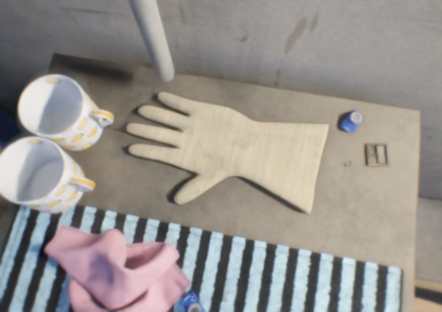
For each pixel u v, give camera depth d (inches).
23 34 23.16
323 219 19.42
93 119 18.91
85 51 23.99
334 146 20.44
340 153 20.33
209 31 19.06
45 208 17.62
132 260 18.62
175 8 17.61
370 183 19.91
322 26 16.98
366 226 19.33
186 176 20.02
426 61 18.30
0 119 19.91
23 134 22.30
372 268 18.63
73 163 18.27
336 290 18.37
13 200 16.10
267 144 20.27
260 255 18.80
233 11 17.04
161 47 16.05
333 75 21.35
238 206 19.60
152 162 20.22
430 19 15.26
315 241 19.14
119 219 19.27
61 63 21.75
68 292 17.98
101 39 21.99
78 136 18.40
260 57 20.77
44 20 20.95
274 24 17.48
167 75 18.61
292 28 17.54
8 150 16.99
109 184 19.91
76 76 21.54
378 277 18.52
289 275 18.55
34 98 18.54
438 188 44.12
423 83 20.46
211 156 20.07
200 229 19.14
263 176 19.38
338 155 20.31
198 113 20.27
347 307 18.17
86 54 24.42
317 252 18.99
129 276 16.67
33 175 19.64
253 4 16.30
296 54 19.79
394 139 20.53
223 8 16.95
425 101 22.54
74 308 17.22
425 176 39.76
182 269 18.63
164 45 16.12
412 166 20.14
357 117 20.23
